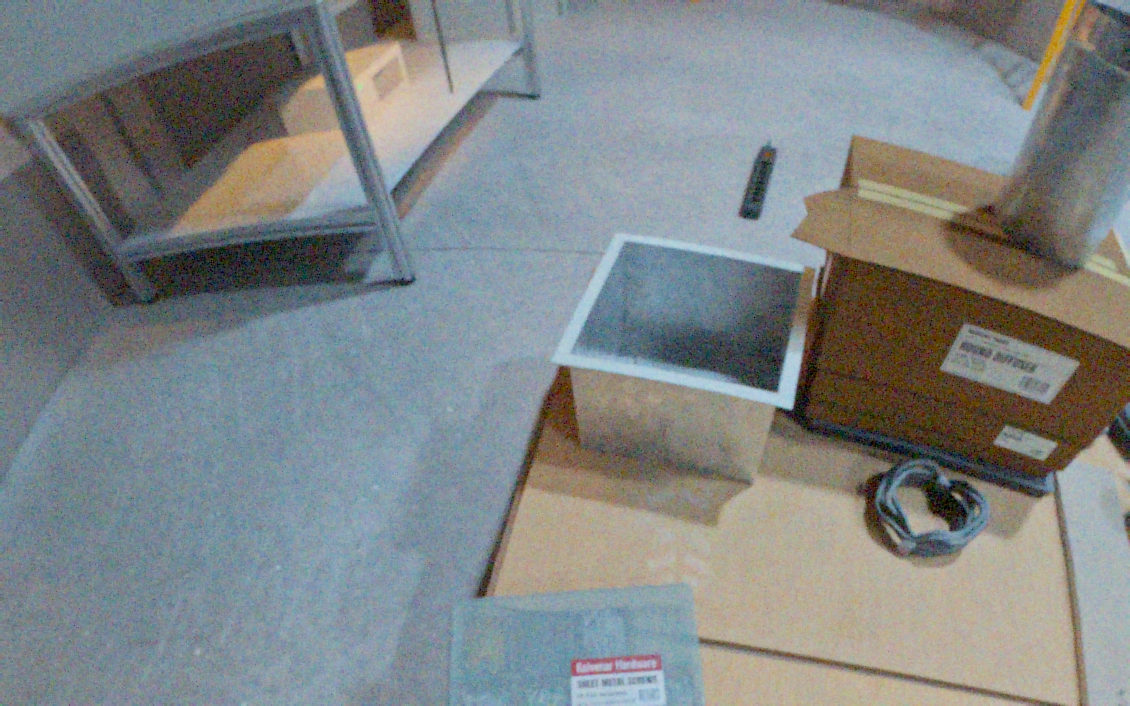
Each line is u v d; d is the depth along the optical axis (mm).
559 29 2011
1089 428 680
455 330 1335
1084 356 583
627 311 880
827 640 767
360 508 1190
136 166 1318
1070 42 369
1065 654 757
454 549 1155
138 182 1356
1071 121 428
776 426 866
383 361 1313
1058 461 754
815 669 756
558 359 684
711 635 771
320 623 1117
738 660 761
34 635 1135
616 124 1649
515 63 1872
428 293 1383
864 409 793
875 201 611
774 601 783
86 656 1114
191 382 1336
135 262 1327
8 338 1152
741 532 813
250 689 1082
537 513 827
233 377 1329
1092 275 584
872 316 641
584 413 784
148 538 1194
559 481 842
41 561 1195
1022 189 539
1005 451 776
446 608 1119
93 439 1302
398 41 2070
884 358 696
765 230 1441
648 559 803
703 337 894
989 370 657
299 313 1389
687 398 710
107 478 1256
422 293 1384
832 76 1820
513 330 1328
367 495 1199
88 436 1308
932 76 1882
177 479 1239
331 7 724
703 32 1974
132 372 1370
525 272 1395
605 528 818
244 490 1218
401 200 1536
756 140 1610
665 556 804
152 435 1288
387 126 1325
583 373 712
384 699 1070
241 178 1292
